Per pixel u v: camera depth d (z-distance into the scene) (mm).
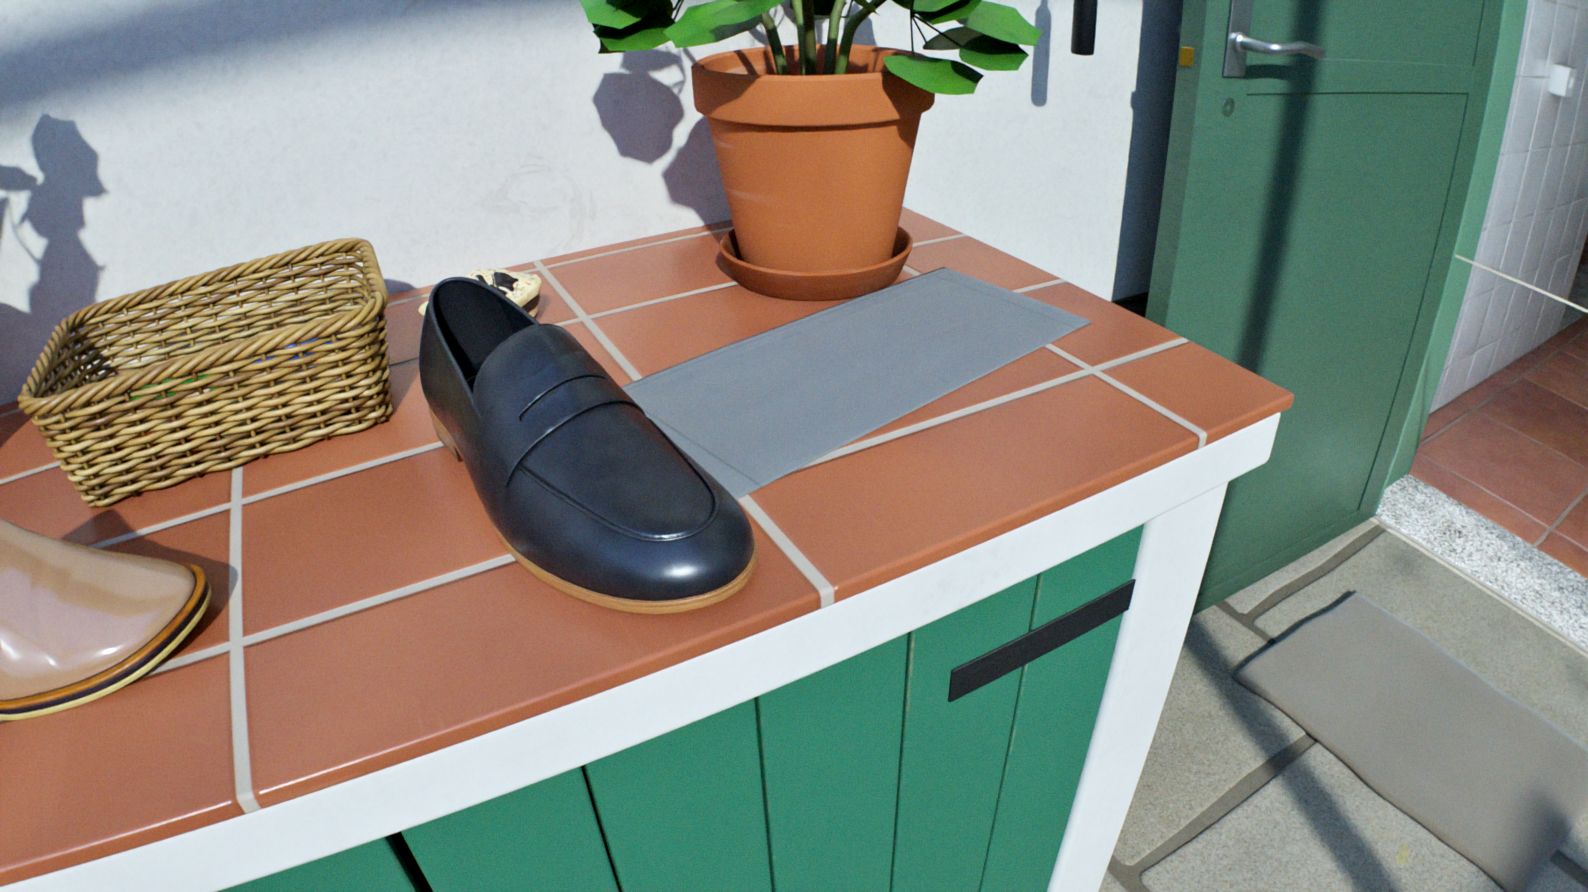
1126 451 545
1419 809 1189
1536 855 1077
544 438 452
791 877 598
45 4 525
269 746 345
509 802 434
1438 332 1760
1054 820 782
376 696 375
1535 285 2409
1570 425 2200
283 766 337
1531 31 1743
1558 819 1124
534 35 757
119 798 311
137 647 366
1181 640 736
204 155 651
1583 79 2055
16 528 363
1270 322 1319
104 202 619
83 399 447
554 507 436
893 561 459
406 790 368
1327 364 1461
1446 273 1548
